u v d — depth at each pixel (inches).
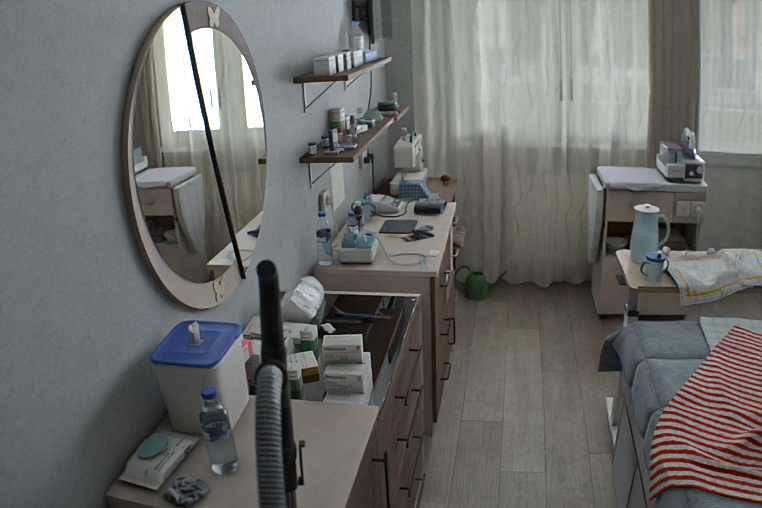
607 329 141.90
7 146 36.18
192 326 54.15
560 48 143.84
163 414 57.23
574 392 119.35
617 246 140.03
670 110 140.26
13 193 37.09
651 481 57.44
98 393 46.89
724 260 92.78
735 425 58.42
